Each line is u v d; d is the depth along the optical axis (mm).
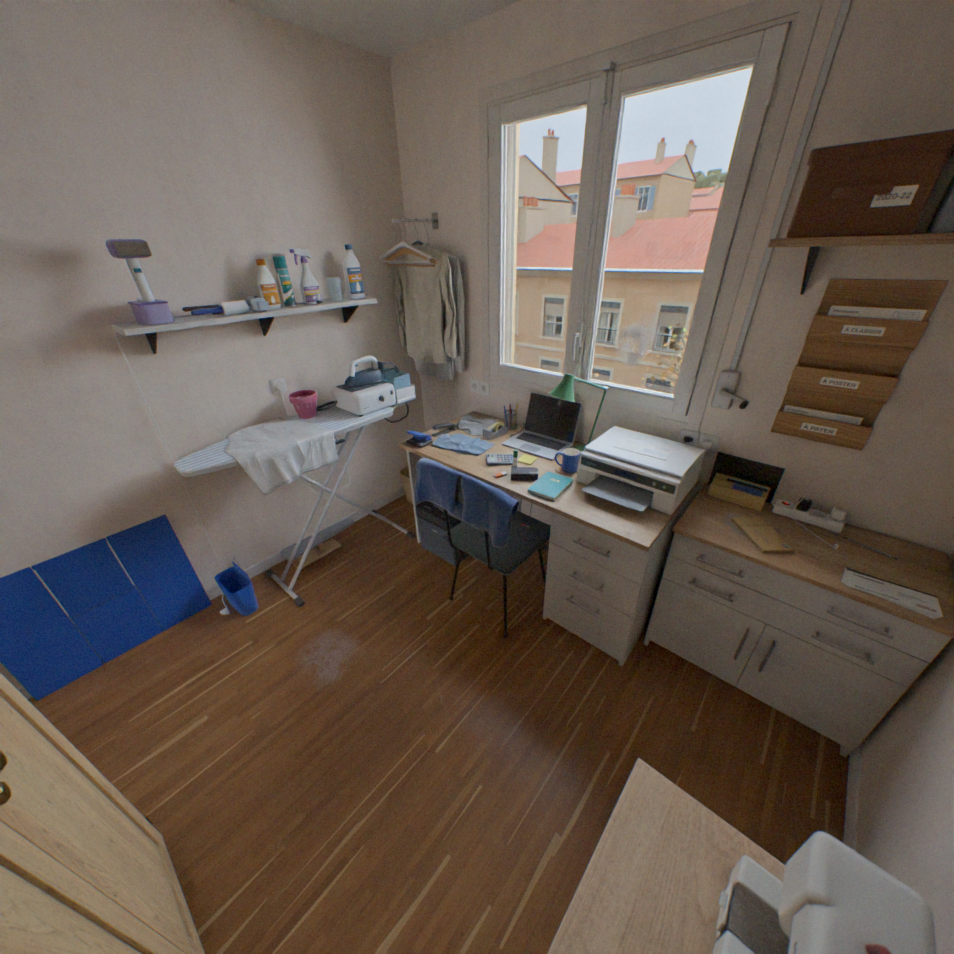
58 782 866
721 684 1775
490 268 2163
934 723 1121
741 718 1650
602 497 1656
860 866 501
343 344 2384
